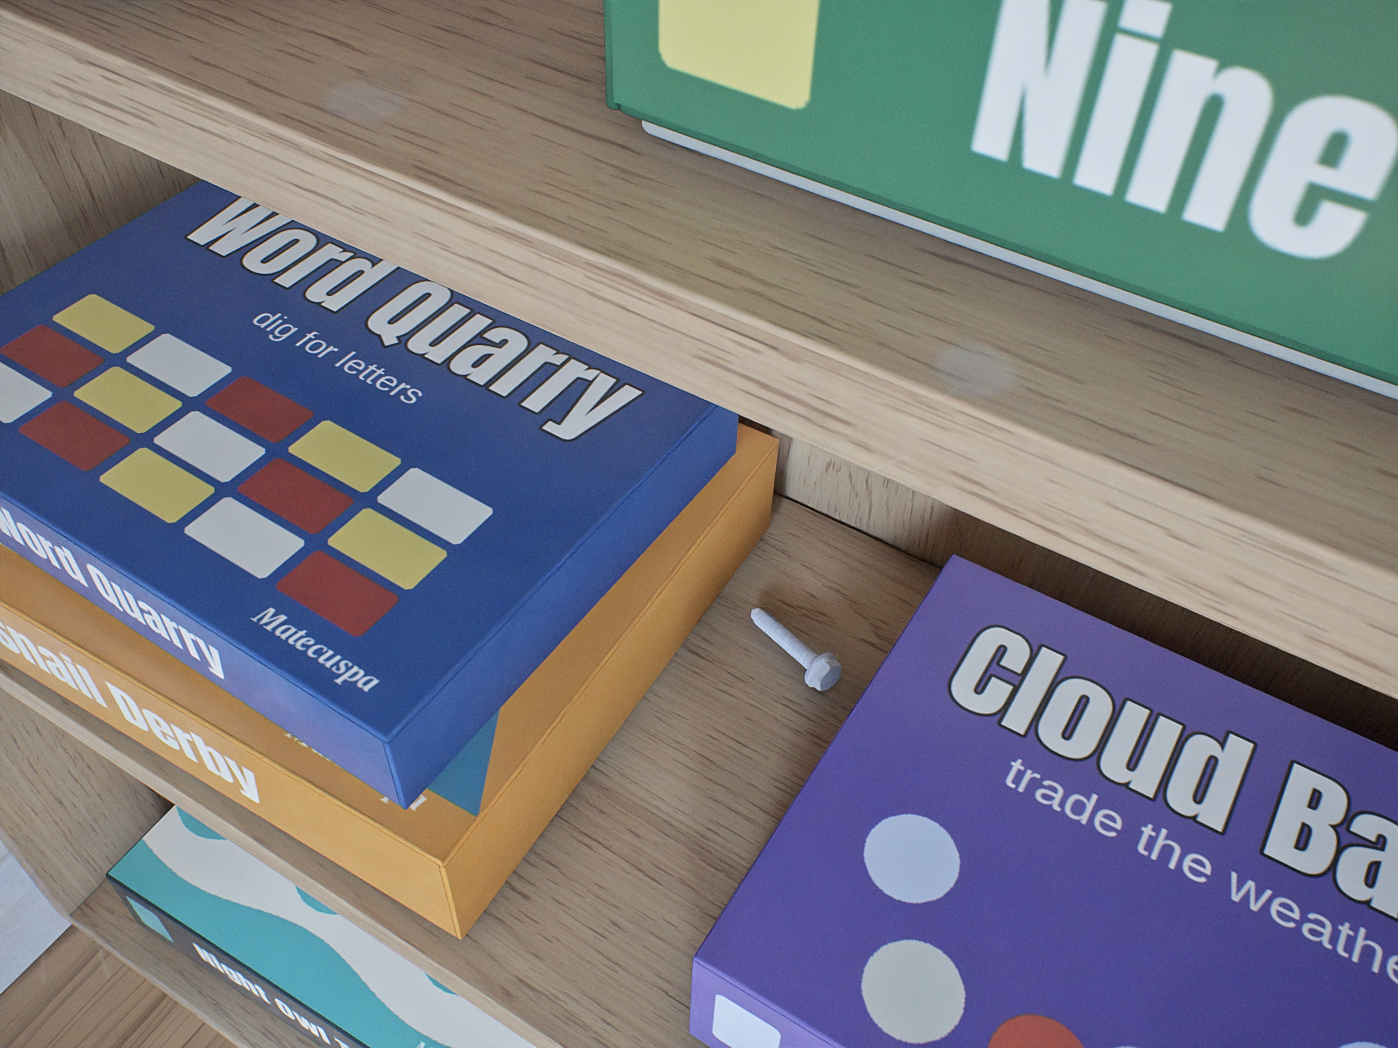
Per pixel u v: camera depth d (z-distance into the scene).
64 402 0.484
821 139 0.173
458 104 0.199
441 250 0.191
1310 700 0.526
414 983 0.724
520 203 0.182
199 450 0.470
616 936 0.467
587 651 0.475
